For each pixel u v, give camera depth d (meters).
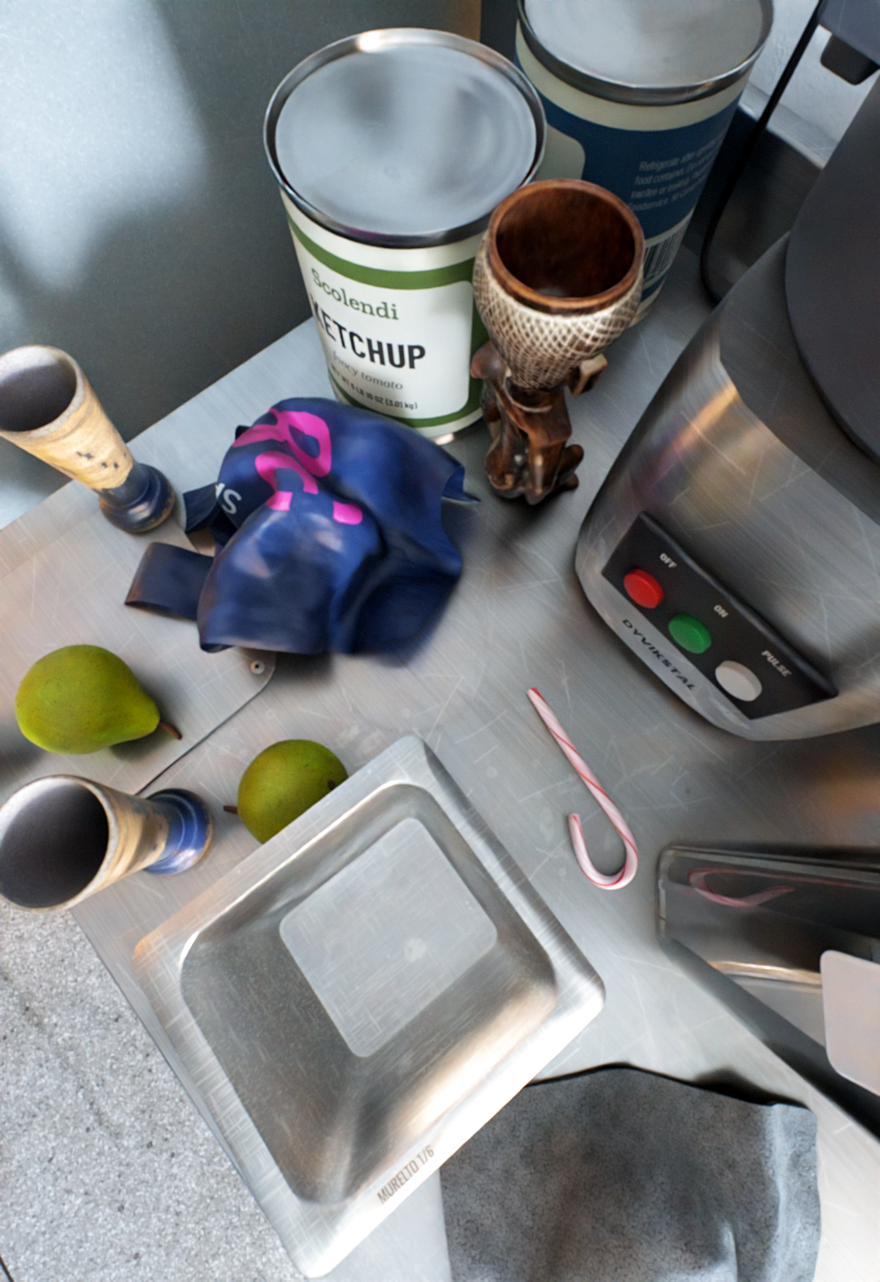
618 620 0.378
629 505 0.301
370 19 0.531
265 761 0.330
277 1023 0.305
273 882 0.286
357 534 0.383
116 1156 1.085
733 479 0.235
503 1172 0.317
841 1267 0.318
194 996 0.267
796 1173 0.322
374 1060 0.335
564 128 0.353
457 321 0.350
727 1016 0.351
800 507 0.221
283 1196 0.242
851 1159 0.332
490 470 0.426
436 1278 0.315
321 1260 0.236
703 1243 0.277
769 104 0.396
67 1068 1.123
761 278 0.235
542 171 0.384
